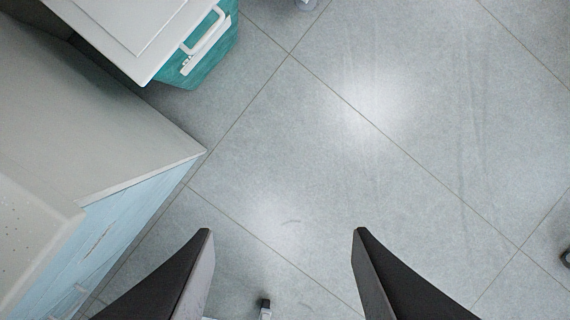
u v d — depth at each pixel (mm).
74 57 937
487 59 1229
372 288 94
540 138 1278
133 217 723
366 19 1173
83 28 615
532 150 1280
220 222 1192
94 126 540
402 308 79
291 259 1230
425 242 1273
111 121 634
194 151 958
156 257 1182
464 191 1269
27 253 273
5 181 267
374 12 1174
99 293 1175
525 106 1260
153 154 636
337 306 1264
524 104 1259
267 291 1232
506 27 1224
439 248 1281
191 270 96
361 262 107
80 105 586
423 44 1201
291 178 1201
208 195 1179
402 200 1249
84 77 803
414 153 1236
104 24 613
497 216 1292
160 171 616
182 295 85
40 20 933
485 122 1251
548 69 1255
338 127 1200
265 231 1210
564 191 1309
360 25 1173
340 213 1231
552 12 1235
